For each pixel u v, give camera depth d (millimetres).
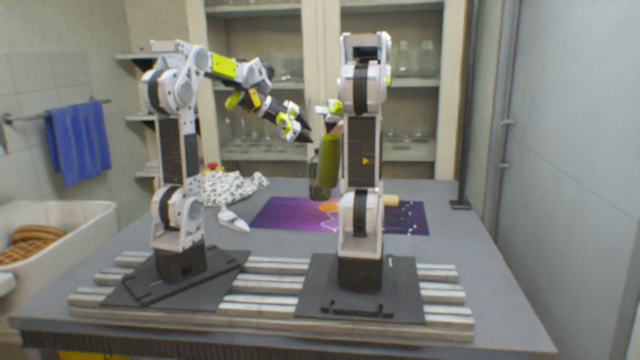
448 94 1642
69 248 1153
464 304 807
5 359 1439
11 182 1458
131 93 2187
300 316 716
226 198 1347
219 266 865
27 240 1266
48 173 1625
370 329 726
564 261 1050
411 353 688
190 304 756
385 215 1236
